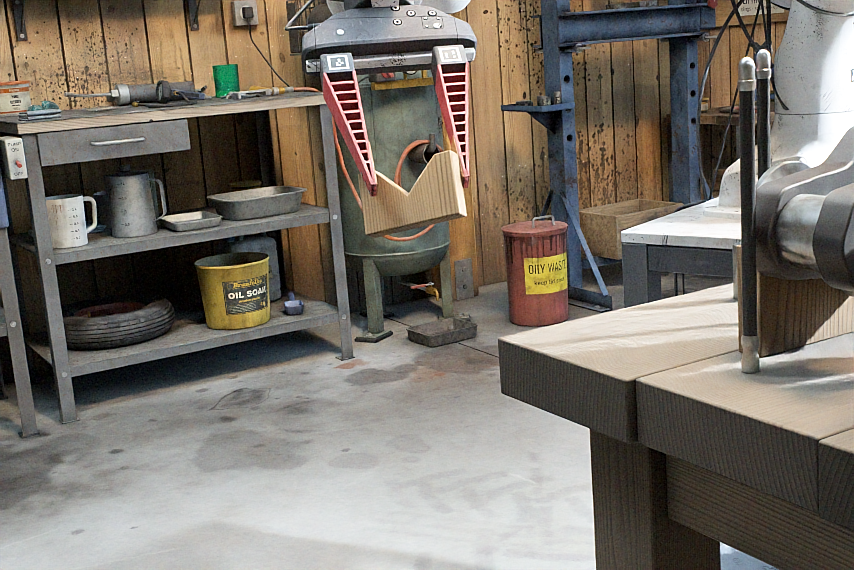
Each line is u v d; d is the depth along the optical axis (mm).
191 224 3499
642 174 5114
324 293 4378
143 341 3547
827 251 676
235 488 2743
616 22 4307
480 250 4717
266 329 3632
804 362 747
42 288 3270
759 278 752
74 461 3014
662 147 5149
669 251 1511
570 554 2270
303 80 4207
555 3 4173
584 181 4949
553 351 815
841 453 598
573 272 4386
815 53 1482
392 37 936
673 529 850
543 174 4828
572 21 4201
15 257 3723
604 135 4970
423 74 3817
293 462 2886
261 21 4087
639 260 1540
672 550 852
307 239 4305
